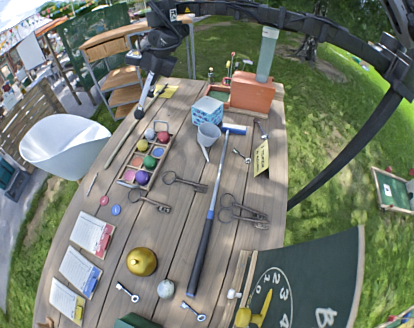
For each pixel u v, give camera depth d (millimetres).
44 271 307
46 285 280
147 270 322
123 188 493
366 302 540
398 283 472
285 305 130
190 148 575
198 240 403
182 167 532
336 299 67
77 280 312
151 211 451
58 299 260
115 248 386
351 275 66
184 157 554
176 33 291
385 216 945
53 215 1110
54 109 1526
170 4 249
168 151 569
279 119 656
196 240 403
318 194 1180
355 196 1126
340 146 1470
